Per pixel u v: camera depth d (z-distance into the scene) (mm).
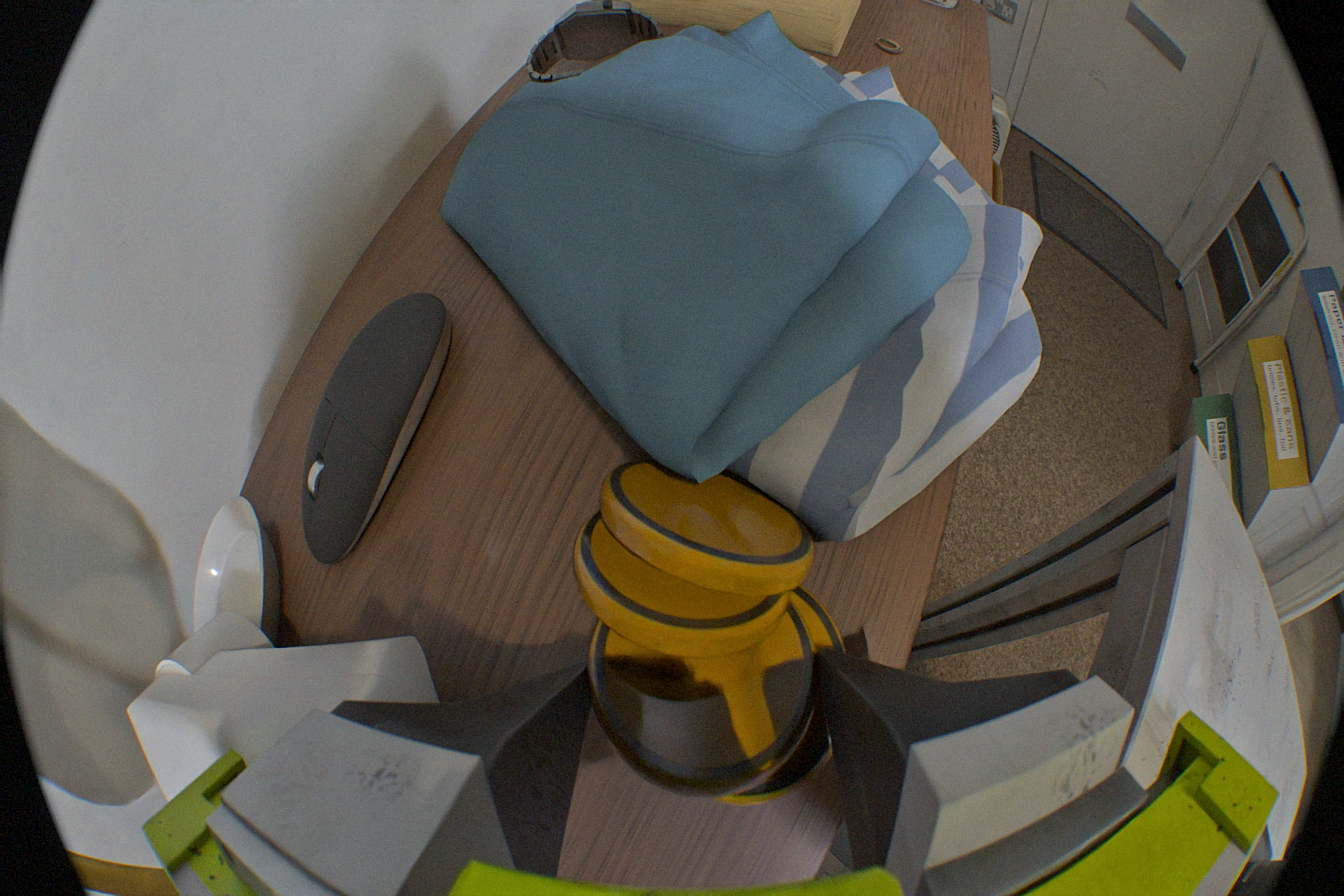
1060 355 1000
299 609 152
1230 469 533
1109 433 905
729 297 115
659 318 121
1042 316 1045
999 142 1129
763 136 158
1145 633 109
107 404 84
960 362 125
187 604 156
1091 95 958
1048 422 944
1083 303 1046
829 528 121
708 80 176
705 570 95
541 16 280
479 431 168
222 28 79
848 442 122
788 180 130
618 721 96
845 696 83
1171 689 85
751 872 111
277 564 160
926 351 127
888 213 139
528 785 67
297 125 156
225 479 181
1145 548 133
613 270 134
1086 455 899
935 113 209
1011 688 57
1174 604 95
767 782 98
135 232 79
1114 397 935
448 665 140
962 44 244
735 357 115
